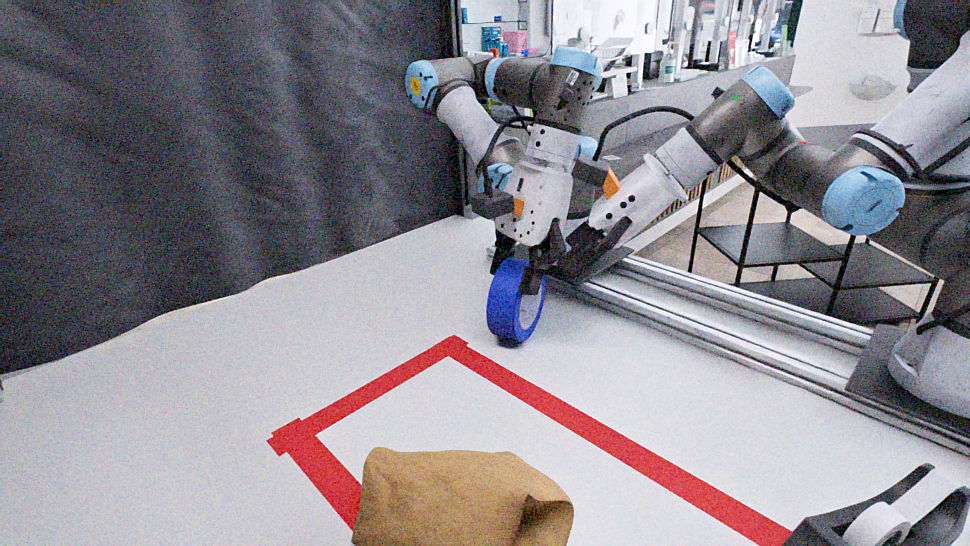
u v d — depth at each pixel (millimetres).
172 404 640
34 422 618
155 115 737
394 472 437
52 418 624
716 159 565
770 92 522
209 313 839
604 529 468
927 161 561
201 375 691
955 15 479
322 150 942
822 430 569
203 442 580
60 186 686
